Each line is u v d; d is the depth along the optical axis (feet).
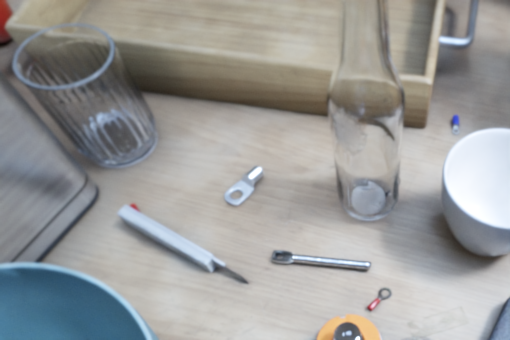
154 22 1.646
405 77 1.358
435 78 1.616
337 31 1.654
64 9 1.579
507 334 1.167
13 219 1.159
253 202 1.385
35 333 0.981
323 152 1.469
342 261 1.279
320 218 1.369
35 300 0.918
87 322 0.985
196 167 1.431
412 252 1.331
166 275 1.280
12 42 1.628
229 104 1.539
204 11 1.677
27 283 0.874
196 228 1.343
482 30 1.724
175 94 1.539
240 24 1.654
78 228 1.332
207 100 1.544
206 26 1.645
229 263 1.300
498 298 1.281
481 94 1.591
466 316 1.256
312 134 1.498
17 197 1.145
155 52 1.400
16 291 0.887
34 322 0.962
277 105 1.518
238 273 1.288
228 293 1.263
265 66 1.387
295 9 1.695
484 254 1.254
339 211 1.381
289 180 1.421
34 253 1.251
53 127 1.479
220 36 1.626
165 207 1.369
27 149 1.118
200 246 1.320
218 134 1.486
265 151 1.464
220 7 1.688
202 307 1.245
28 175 1.147
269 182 1.416
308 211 1.378
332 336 1.085
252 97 1.503
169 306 1.243
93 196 1.348
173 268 1.289
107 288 0.813
